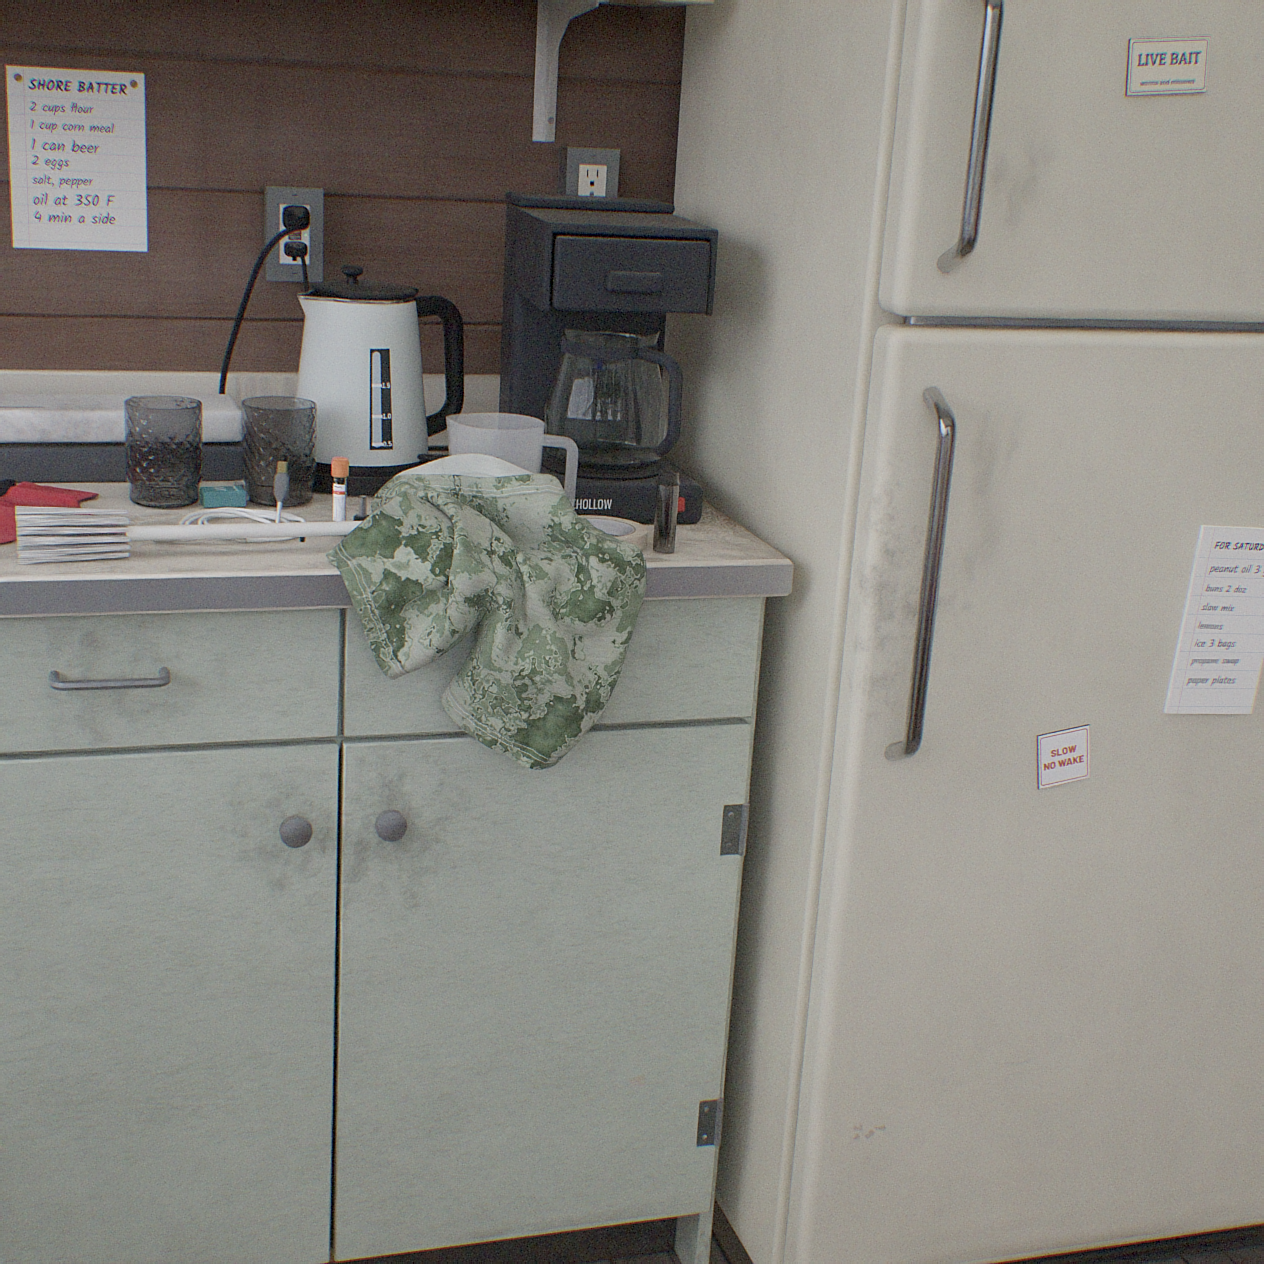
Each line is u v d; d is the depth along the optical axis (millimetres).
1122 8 1705
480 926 1971
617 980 2039
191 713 1810
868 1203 2030
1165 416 1846
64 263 2187
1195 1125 2136
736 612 1949
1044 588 1864
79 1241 1943
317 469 2085
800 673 1971
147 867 1843
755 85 2038
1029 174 1727
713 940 2060
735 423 2128
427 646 1792
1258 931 2077
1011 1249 2110
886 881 1912
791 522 1981
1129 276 1788
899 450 1771
